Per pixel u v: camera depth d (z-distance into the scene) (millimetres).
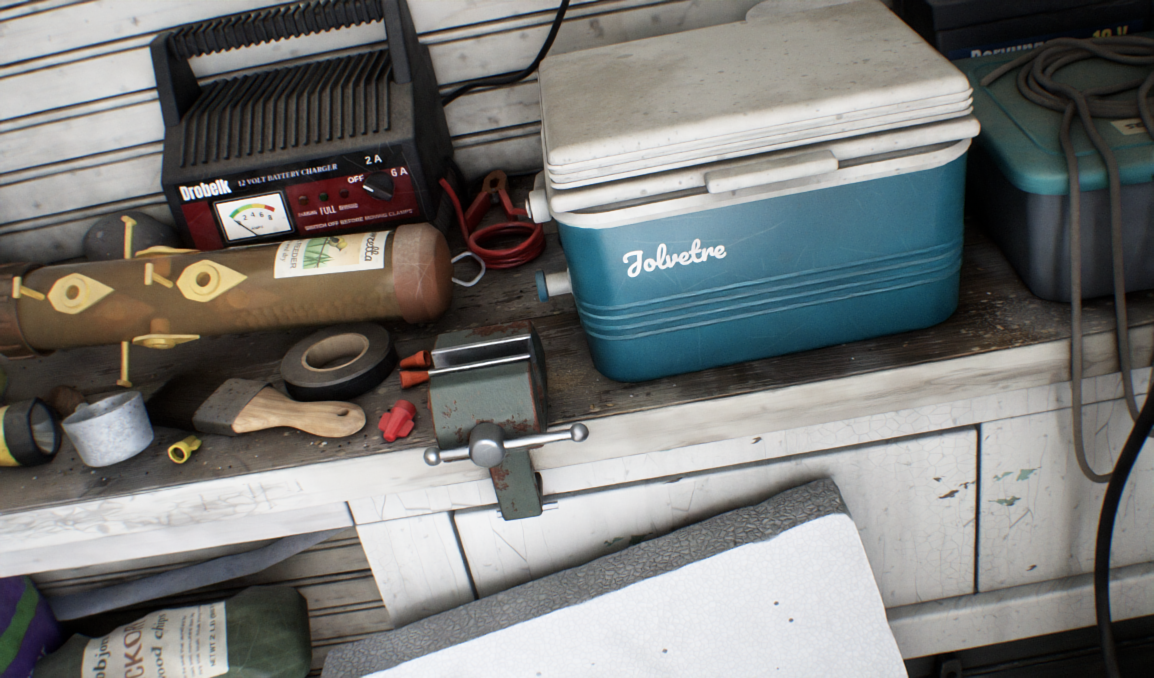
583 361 806
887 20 787
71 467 798
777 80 718
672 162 687
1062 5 896
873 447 815
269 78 1005
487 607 817
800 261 727
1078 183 686
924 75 686
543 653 789
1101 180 694
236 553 1347
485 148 1101
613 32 1048
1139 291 764
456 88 1068
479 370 689
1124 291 760
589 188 692
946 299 757
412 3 1024
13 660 1166
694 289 731
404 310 844
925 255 733
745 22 833
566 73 799
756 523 787
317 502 769
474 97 1073
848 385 741
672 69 769
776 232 714
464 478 764
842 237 720
